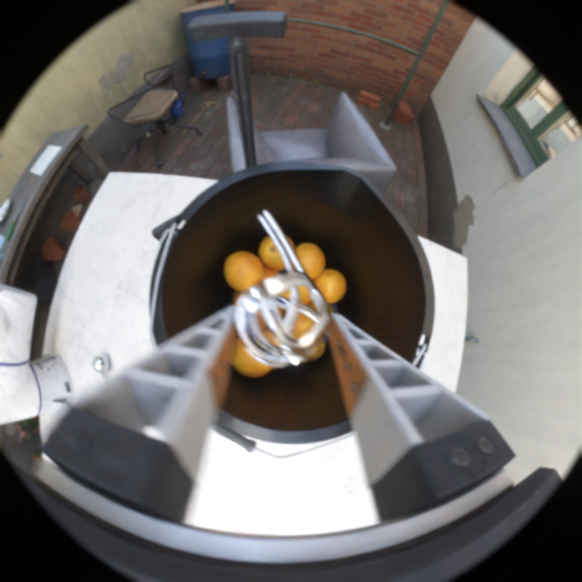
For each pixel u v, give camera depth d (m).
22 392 0.208
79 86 0.613
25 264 0.803
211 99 1.745
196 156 1.533
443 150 1.356
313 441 0.179
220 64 1.435
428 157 1.629
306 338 0.083
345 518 0.361
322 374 0.327
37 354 0.835
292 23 1.164
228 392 0.217
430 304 0.217
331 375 0.309
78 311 0.424
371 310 0.333
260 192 0.267
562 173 0.337
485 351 0.724
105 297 0.441
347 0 0.782
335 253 0.386
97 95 0.817
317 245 0.397
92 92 0.755
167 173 1.481
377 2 0.718
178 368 0.055
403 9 0.699
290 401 0.247
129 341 0.426
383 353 0.067
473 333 0.838
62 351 0.393
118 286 0.451
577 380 0.241
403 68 1.382
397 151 1.716
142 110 1.062
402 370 0.059
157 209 0.502
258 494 0.370
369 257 0.317
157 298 0.197
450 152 1.249
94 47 0.470
